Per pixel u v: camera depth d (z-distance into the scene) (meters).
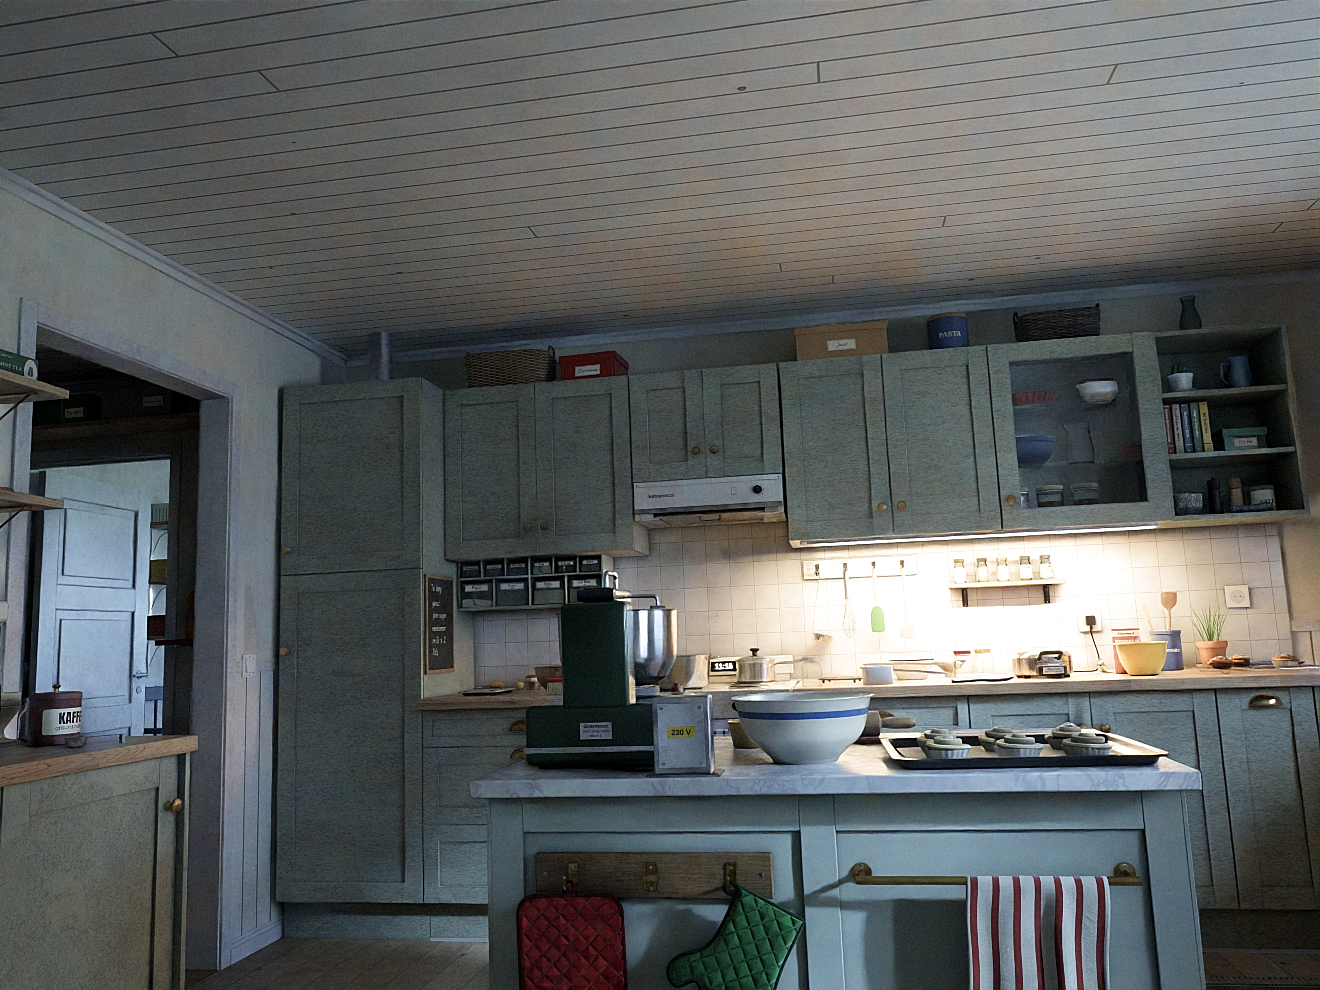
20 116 2.564
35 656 5.061
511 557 4.253
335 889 3.879
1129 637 3.766
